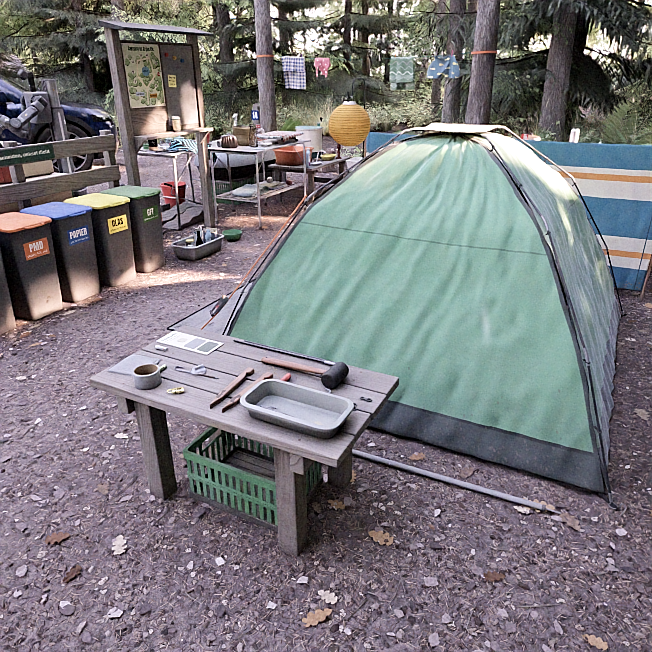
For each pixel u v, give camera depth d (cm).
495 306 212.7
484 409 210.8
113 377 182.4
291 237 248.6
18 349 300.6
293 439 151.4
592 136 769.8
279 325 249.9
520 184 214.8
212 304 356.4
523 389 205.1
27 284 324.4
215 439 204.1
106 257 375.4
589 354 230.1
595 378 221.7
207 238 463.5
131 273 396.4
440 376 218.6
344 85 1468.1
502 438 208.5
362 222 238.8
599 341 257.1
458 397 215.9
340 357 237.2
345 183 246.0
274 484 173.0
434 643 146.0
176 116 457.8
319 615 153.4
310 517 187.3
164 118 447.2
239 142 524.8
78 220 347.3
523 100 887.9
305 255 247.2
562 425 198.6
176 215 552.7
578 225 283.5
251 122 1272.9
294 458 152.1
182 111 462.9
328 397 161.7
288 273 248.9
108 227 368.6
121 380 180.6
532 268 205.7
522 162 251.0
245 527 183.6
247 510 184.6
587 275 273.7
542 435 201.4
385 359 229.2
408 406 224.4
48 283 337.0
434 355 220.5
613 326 301.1
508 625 150.4
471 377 213.9
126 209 378.6
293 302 246.7
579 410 195.9
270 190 551.9
